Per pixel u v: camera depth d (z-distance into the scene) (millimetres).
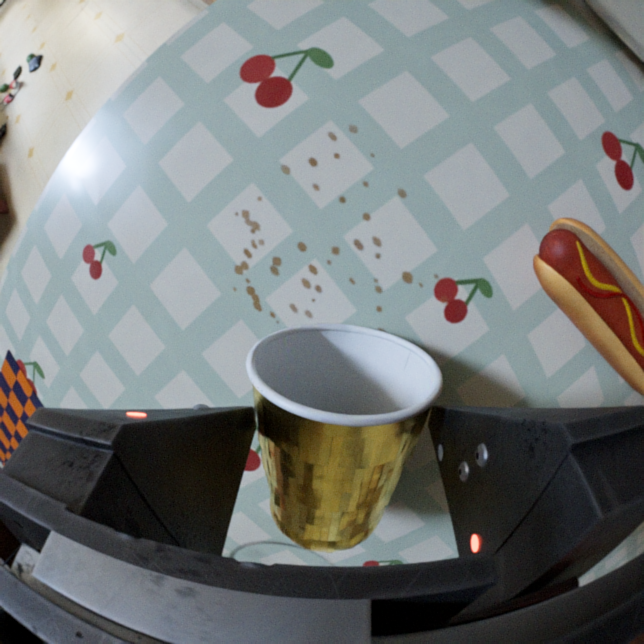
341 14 127
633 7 68
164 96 148
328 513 124
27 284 190
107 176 163
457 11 117
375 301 166
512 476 59
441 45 127
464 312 162
